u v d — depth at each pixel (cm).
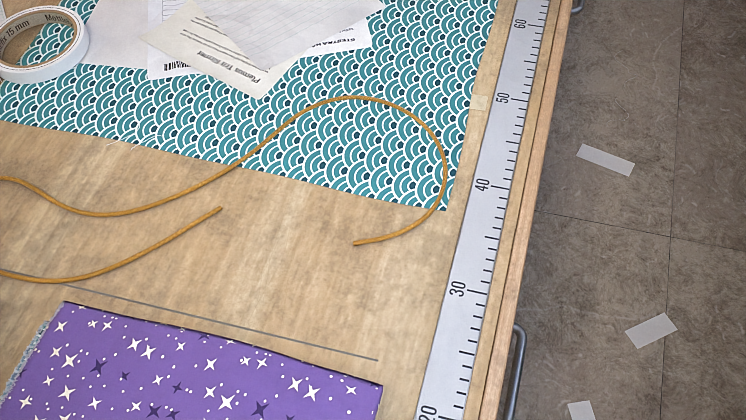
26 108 69.0
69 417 48.2
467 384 51.8
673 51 181.0
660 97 172.7
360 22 73.6
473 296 55.7
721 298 142.7
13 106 69.2
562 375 135.3
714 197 156.1
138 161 64.8
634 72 177.6
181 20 74.9
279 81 69.6
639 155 163.3
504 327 54.3
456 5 74.5
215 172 63.8
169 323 55.7
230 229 60.3
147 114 67.9
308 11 74.7
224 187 62.8
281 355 49.2
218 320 55.6
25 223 61.6
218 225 60.6
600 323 140.8
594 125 168.7
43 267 59.0
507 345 53.5
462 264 57.3
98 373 49.8
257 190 62.4
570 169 161.9
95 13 76.3
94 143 66.3
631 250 149.6
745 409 130.2
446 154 63.7
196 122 67.1
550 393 133.5
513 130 64.8
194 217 61.1
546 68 69.1
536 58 69.6
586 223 153.8
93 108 68.6
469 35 72.0
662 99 172.3
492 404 51.0
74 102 69.2
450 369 52.5
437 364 52.7
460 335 53.9
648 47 182.2
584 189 158.7
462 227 59.2
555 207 156.4
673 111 170.1
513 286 56.2
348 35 72.6
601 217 154.5
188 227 60.2
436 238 58.9
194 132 66.4
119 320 52.5
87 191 63.2
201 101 68.5
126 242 60.0
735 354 136.1
